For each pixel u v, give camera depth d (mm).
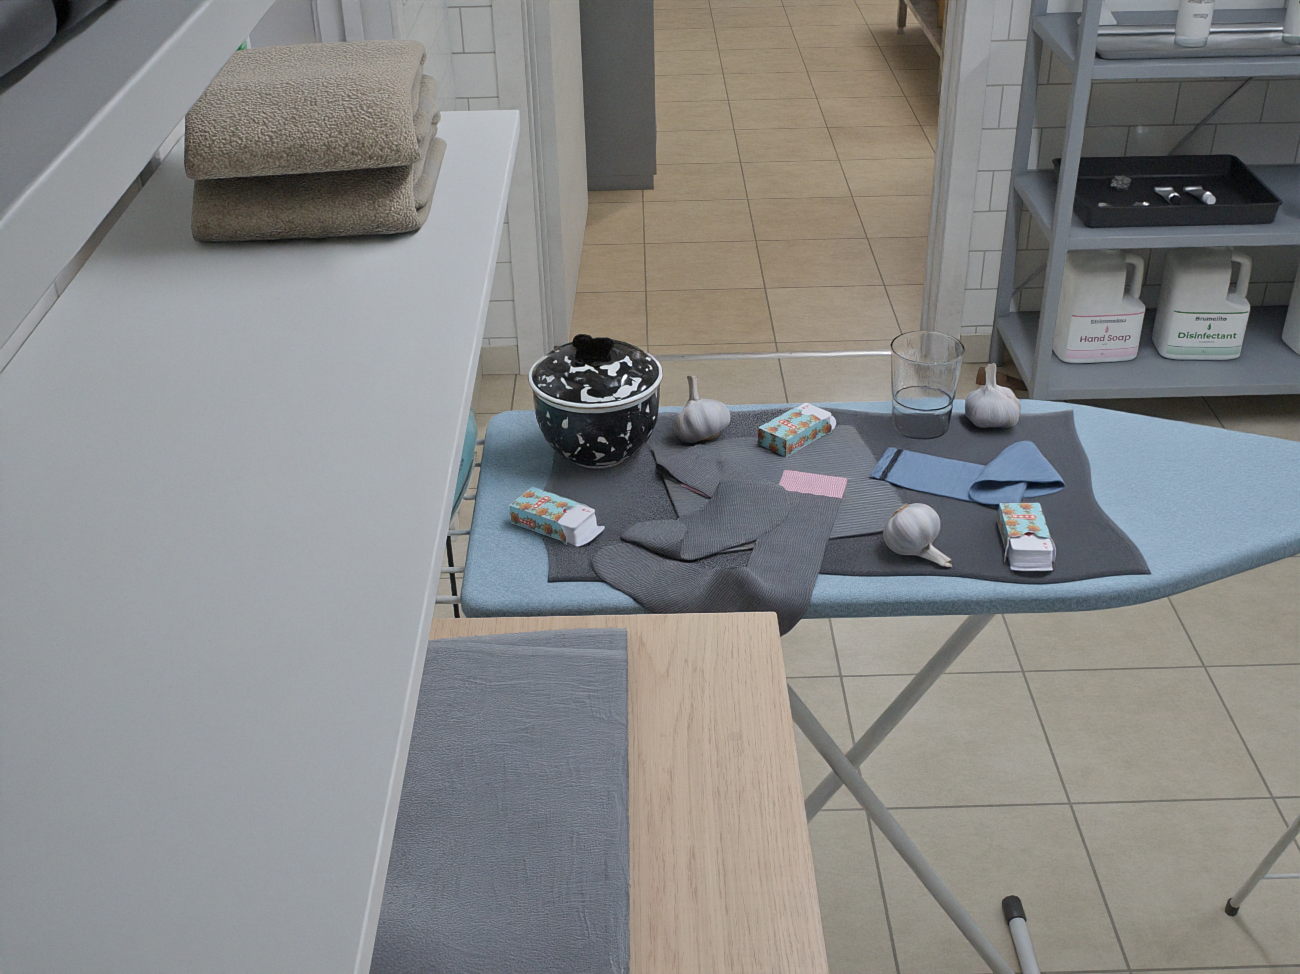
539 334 3544
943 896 1808
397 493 754
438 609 2804
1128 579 1379
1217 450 1573
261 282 980
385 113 997
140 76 303
